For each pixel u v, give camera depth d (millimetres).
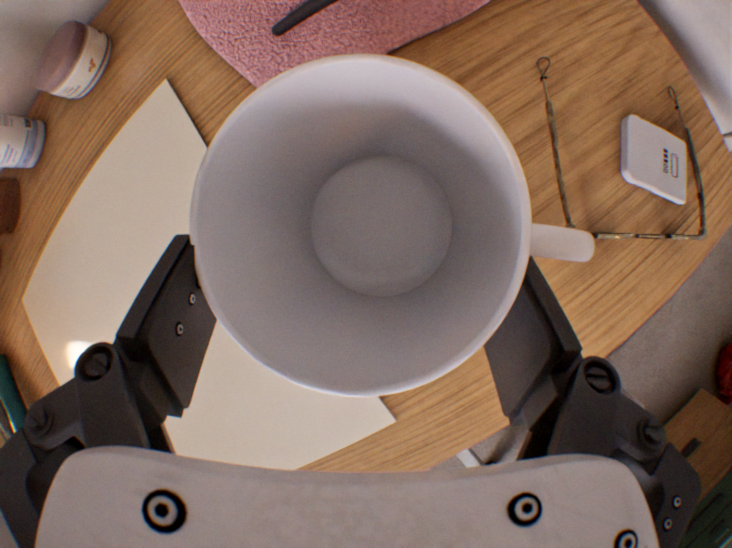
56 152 206
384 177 169
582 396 57
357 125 121
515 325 83
